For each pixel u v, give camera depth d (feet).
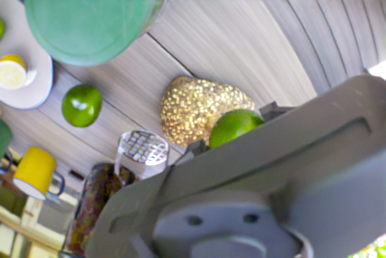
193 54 0.721
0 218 2.434
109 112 0.912
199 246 0.234
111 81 0.796
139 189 0.444
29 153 1.067
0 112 0.873
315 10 2.782
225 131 0.510
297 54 3.414
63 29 0.259
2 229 2.650
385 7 2.381
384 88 0.204
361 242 0.175
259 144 0.328
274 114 0.469
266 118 0.485
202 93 0.734
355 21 2.769
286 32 3.136
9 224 2.550
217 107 0.749
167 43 0.690
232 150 0.363
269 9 2.879
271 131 0.338
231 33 0.662
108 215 0.413
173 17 0.623
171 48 0.704
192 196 0.231
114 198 0.479
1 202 3.440
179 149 1.089
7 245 2.531
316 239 0.176
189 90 0.737
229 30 0.654
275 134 0.323
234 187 0.288
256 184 0.266
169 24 0.641
